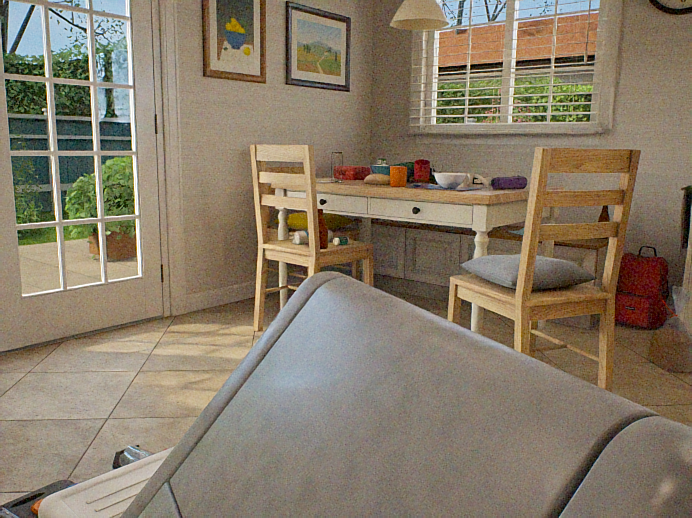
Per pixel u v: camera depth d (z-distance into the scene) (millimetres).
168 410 2184
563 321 3315
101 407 2200
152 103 3138
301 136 3998
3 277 2686
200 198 3443
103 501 1001
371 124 4532
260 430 382
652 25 3240
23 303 2768
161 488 425
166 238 3306
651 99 3292
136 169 3125
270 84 3733
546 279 2090
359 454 304
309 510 304
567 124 3646
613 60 3370
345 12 4168
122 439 1964
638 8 3273
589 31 3350
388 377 326
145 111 3113
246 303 3683
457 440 265
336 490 299
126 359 2695
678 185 3263
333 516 289
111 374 2517
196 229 3450
